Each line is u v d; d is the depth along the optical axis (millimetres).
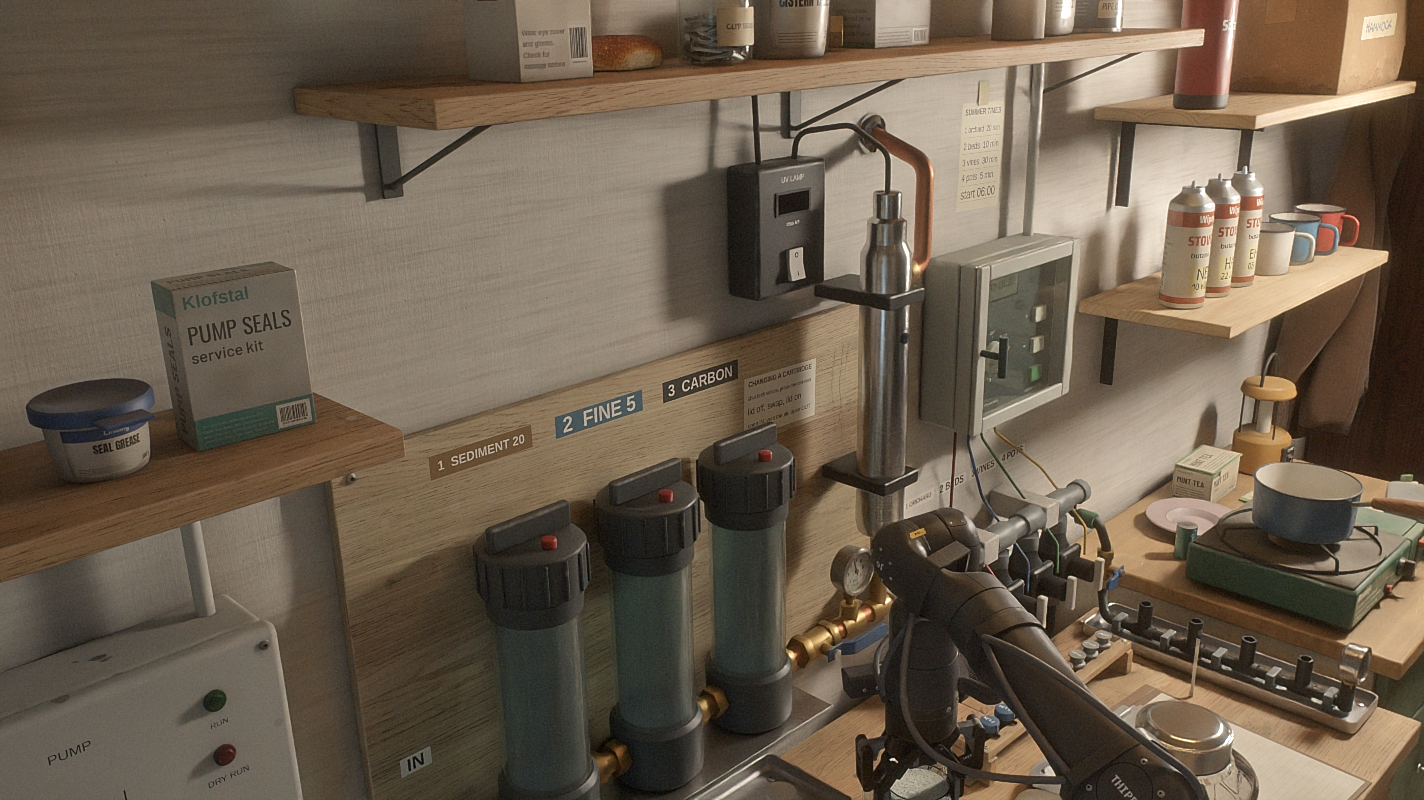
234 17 947
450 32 1083
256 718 987
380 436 903
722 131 1348
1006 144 1759
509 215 1171
